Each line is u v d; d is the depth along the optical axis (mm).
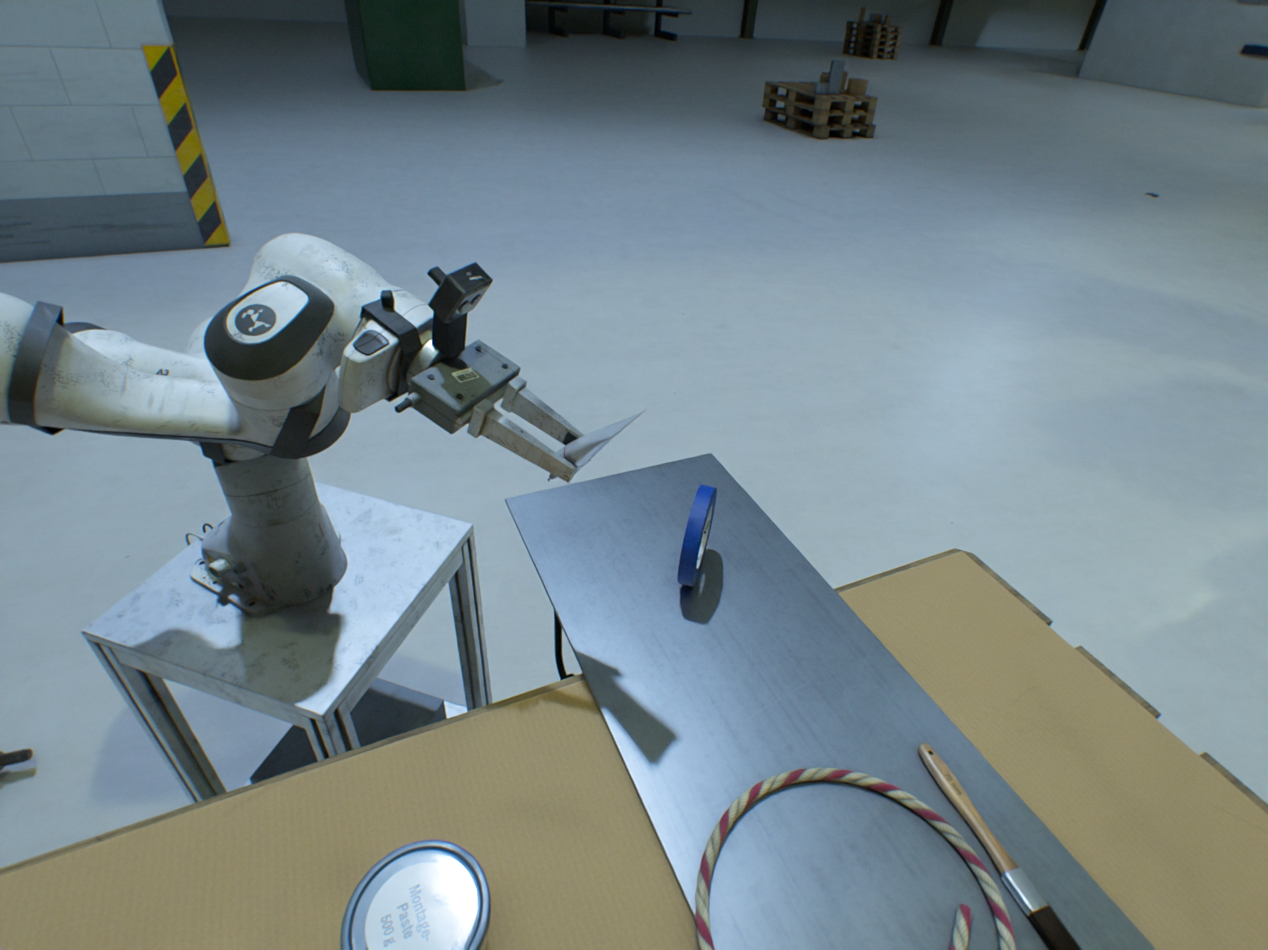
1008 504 2444
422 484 2328
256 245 4043
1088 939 541
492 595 1944
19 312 563
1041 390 3172
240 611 974
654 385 2982
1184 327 3912
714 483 995
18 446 2358
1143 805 641
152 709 1028
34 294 3327
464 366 641
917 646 780
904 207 5668
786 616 796
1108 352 3565
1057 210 5906
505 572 2019
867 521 2317
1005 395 3110
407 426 2606
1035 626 816
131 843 560
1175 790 656
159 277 3582
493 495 2305
